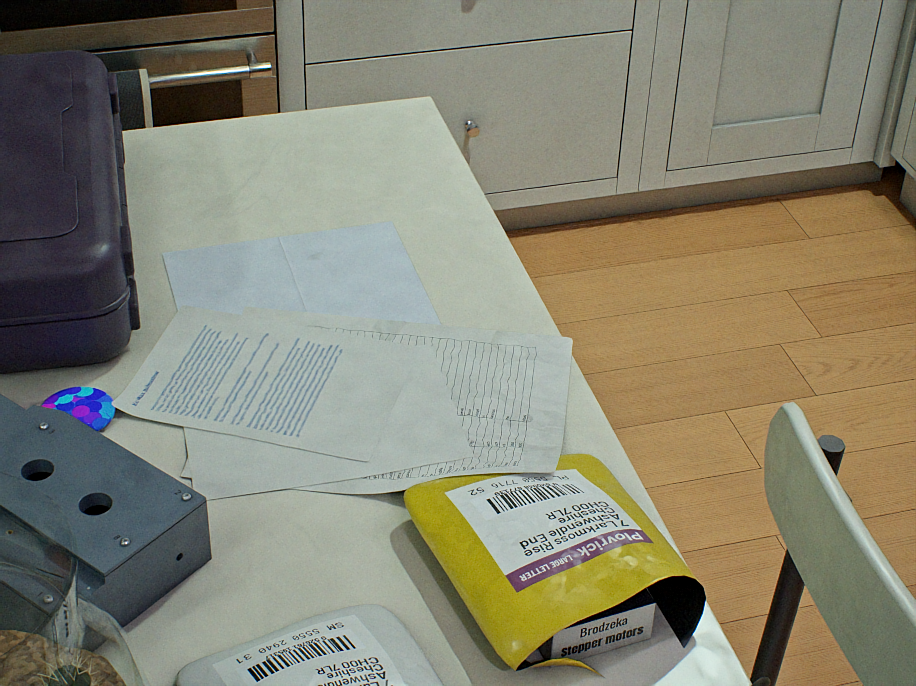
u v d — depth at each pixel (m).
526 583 1.068
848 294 3.003
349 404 1.272
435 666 1.066
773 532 2.497
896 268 3.075
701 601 1.093
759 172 3.157
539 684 1.057
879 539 2.492
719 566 2.436
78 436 1.148
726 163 3.123
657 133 3.032
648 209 3.201
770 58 3.010
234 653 1.055
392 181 1.538
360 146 1.588
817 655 2.301
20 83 1.444
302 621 1.081
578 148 3.003
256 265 1.421
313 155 1.572
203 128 1.606
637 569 1.066
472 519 1.122
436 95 2.850
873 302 2.985
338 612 1.088
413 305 1.381
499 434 1.251
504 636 1.046
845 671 2.279
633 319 2.922
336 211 1.495
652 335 2.886
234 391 1.280
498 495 1.141
